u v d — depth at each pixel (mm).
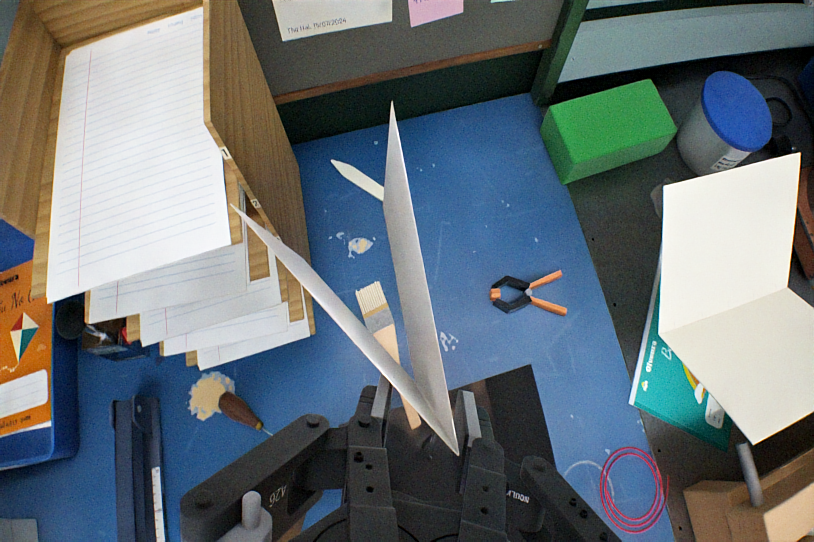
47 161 368
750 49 761
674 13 657
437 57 630
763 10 673
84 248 338
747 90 653
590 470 577
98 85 390
